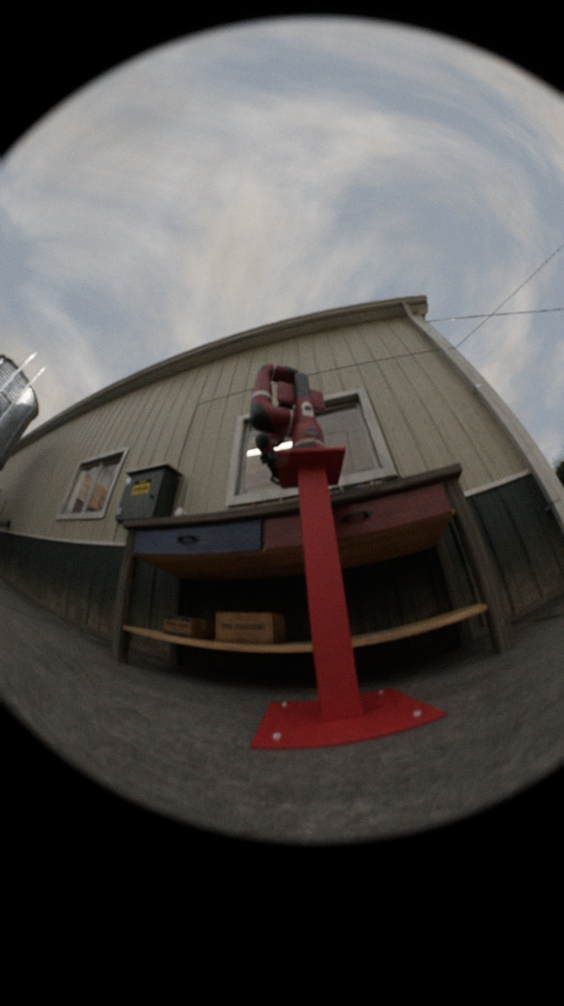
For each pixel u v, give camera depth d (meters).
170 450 2.559
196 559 1.094
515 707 0.165
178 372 3.889
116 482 2.400
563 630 0.378
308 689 0.694
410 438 2.034
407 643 1.040
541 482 1.363
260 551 1.029
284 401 1.234
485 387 2.209
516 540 1.257
